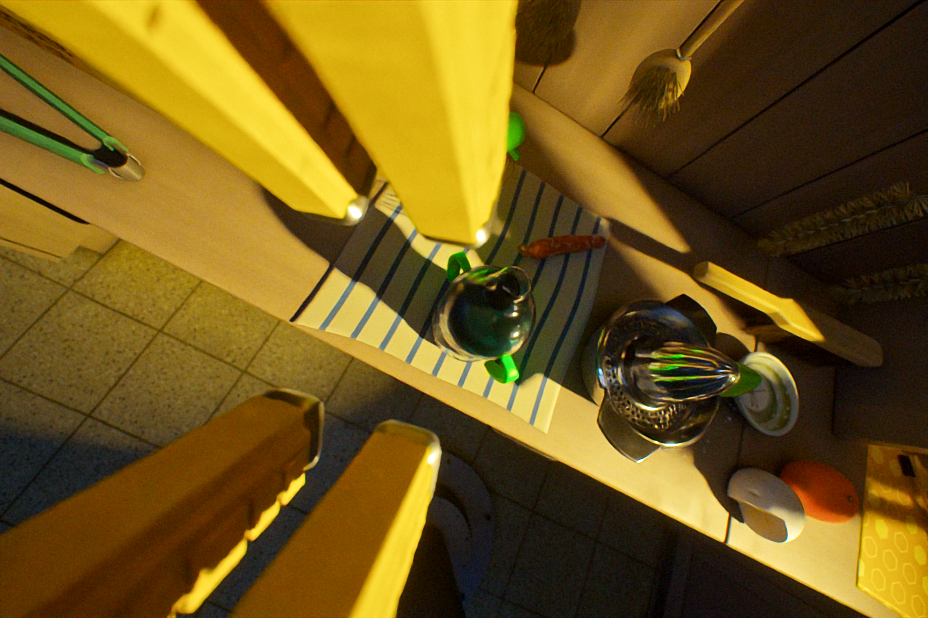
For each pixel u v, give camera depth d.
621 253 0.362
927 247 0.337
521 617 1.024
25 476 0.818
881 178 0.301
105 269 0.965
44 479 0.826
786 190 0.350
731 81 0.288
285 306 0.261
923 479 0.375
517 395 0.291
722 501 0.319
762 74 0.274
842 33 0.234
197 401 0.945
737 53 0.270
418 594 0.632
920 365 0.339
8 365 0.860
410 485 0.050
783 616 0.815
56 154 0.241
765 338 0.386
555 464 1.167
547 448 0.288
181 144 0.271
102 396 0.893
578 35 0.310
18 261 0.917
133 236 0.246
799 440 0.362
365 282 0.281
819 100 0.272
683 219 0.399
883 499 0.373
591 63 0.326
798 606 0.796
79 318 0.922
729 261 0.402
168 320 0.974
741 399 0.326
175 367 0.951
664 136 0.358
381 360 0.270
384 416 1.062
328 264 0.278
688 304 0.291
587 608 1.079
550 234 0.343
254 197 0.275
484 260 0.316
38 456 0.833
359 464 0.052
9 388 0.850
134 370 0.925
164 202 0.257
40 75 0.256
